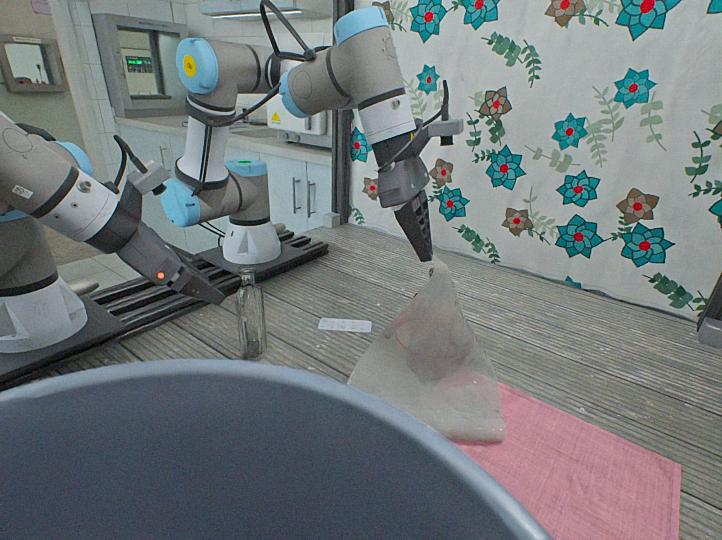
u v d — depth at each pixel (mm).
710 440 537
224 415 212
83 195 392
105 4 2472
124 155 438
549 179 905
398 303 829
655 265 827
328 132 1754
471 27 886
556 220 914
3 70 3611
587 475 478
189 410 210
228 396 208
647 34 724
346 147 1169
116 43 2437
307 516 224
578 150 843
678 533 422
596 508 441
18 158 350
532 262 985
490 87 915
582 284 923
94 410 198
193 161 702
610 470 486
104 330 639
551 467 486
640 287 855
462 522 158
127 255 427
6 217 531
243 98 2771
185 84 621
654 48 719
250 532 239
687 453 516
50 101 3978
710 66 683
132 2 2579
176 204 736
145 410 206
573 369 659
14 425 184
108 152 2719
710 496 462
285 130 1900
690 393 619
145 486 220
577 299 878
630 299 874
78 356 625
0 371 545
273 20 2398
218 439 217
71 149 495
